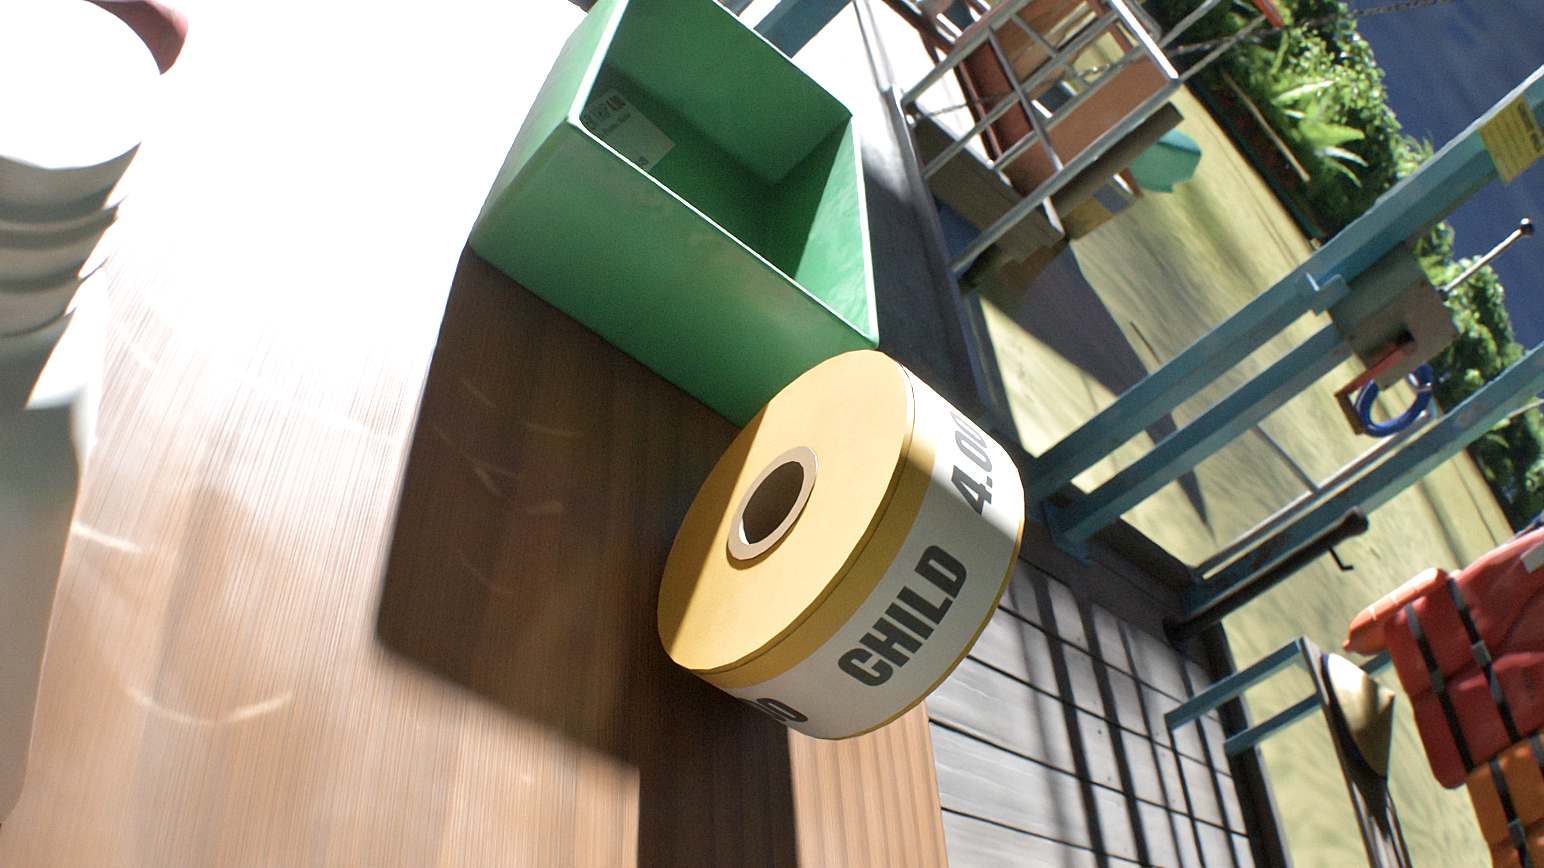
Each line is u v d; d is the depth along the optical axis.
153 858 0.149
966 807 1.754
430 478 0.250
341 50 0.315
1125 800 2.149
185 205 0.234
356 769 0.192
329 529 0.220
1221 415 2.415
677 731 0.260
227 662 0.183
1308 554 2.598
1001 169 4.113
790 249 0.422
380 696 0.206
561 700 0.240
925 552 0.228
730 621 0.243
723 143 0.462
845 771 0.295
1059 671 2.260
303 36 0.304
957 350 2.815
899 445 0.230
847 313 0.355
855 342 0.329
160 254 0.221
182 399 0.207
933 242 3.134
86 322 0.080
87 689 0.157
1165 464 2.488
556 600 0.257
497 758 0.218
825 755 0.293
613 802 0.233
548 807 0.220
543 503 0.273
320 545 0.216
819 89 0.445
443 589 0.234
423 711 0.211
